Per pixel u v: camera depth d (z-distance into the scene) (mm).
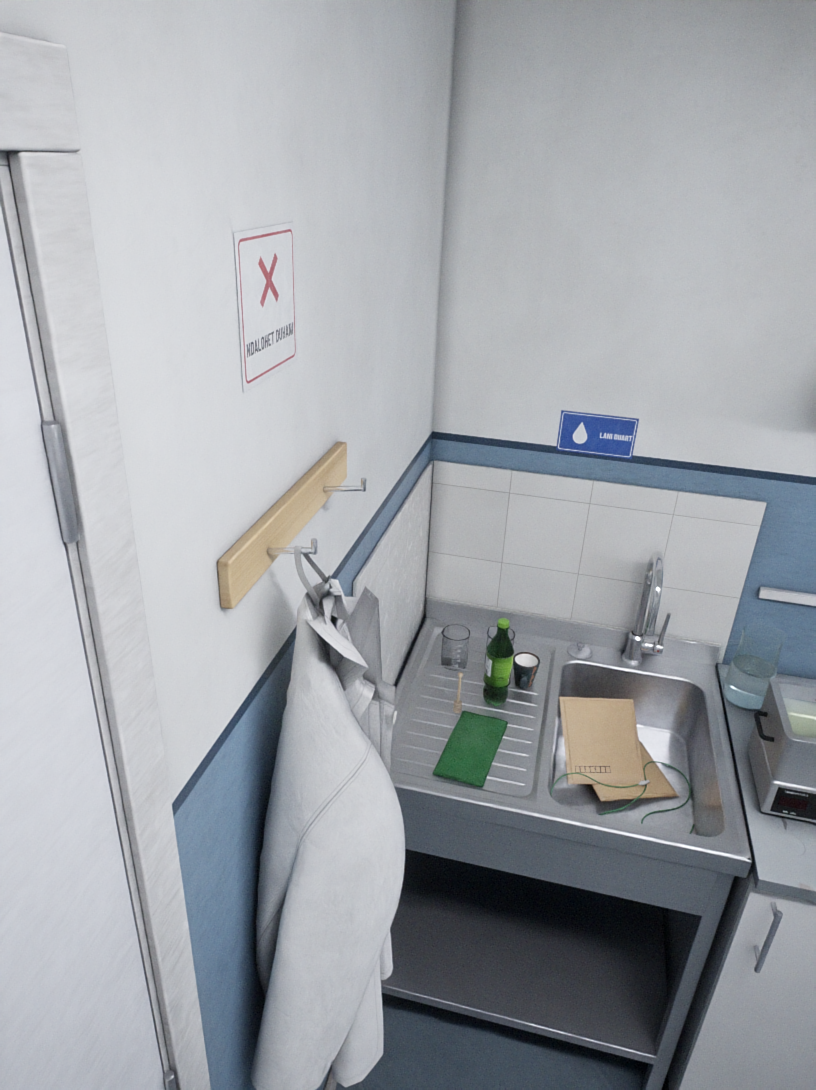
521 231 1668
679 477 1823
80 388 541
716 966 1598
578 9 1471
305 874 1016
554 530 1950
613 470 1854
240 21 706
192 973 894
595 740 1829
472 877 2219
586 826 1503
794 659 1960
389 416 1471
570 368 1771
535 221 1652
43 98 466
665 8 1439
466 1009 1882
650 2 1440
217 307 743
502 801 1550
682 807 1775
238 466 842
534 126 1574
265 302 845
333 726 956
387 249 1289
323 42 899
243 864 1044
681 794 1812
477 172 1637
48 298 496
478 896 2163
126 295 597
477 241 1698
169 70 609
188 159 655
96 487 576
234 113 720
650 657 2025
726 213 1562
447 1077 1922
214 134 690
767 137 1489
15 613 527
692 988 1663
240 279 779
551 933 2070
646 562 1929
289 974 1063
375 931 1104
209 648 838
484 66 1548
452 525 2012
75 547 581
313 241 960
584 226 1634
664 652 2022
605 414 1799
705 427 1758
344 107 996
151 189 609
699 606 1948
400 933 2050
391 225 1291
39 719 569
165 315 655
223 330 762
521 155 1603
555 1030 1840
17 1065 606
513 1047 1994
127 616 644
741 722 1803
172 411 689
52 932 626
